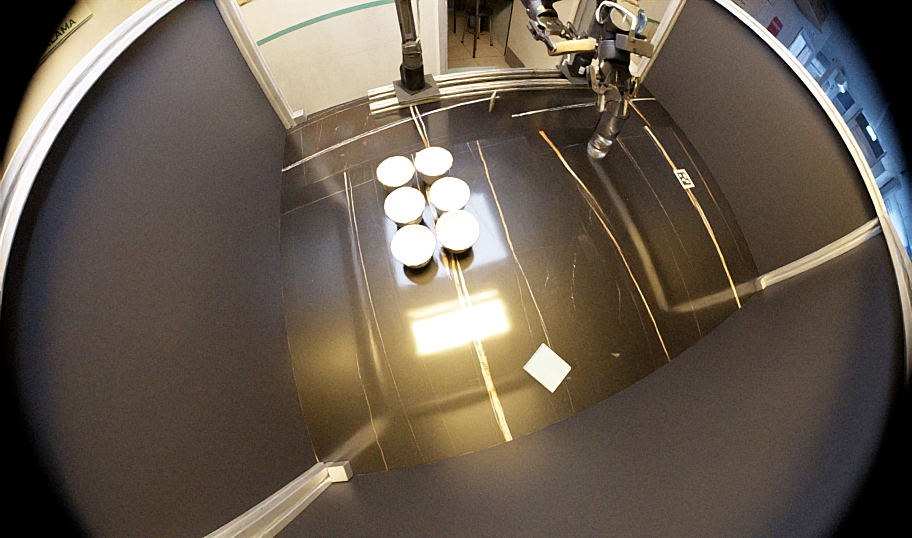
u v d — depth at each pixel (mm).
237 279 411
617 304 577
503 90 788
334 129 738
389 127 735
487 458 426
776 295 424
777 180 445
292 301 570
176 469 144
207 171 348
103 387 93
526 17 1510
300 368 524
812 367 123
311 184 671
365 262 602
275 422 388
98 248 119
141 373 155
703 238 642
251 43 418
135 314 168
